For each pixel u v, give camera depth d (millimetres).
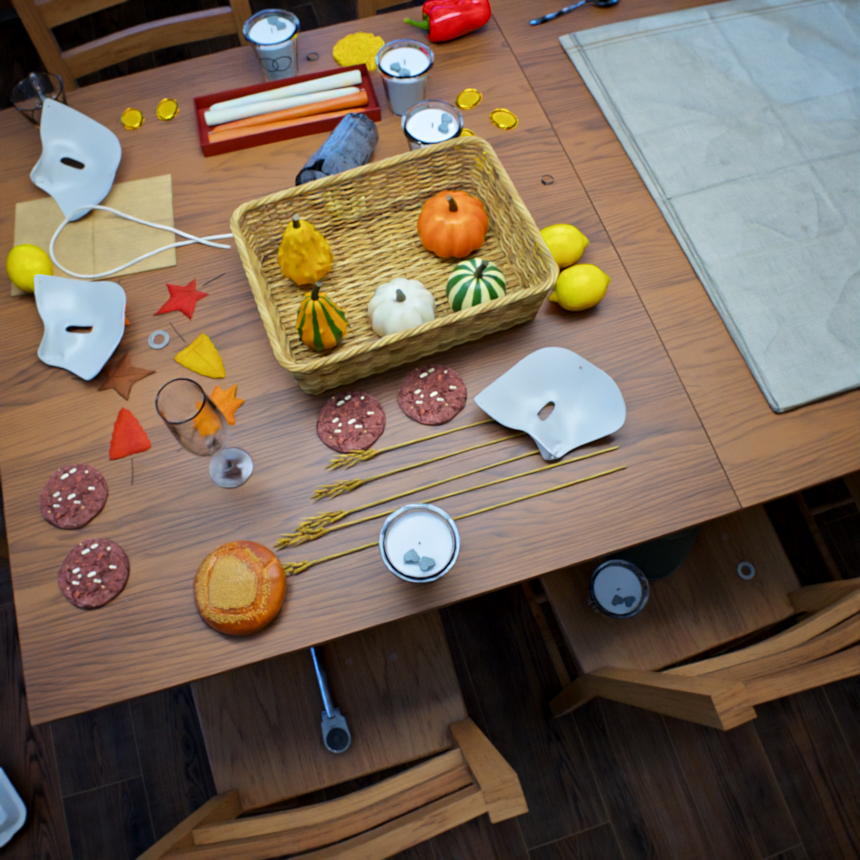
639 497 925
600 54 1197
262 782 1081
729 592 1179
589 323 1018
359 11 1393
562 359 959
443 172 1044
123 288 1049
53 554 904
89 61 1337
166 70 1213
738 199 1084
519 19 1248
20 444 960
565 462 939
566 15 1252
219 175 1124
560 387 966
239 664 854
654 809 1464
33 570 897
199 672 851
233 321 1026
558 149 1135
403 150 1137
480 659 1582
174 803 1476
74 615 876
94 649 861
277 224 1087
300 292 1032
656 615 1167
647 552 1195
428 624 1167
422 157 1012
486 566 895
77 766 1502
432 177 1047
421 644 1155
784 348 990
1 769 1456
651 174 1108
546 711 1540
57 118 1081
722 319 1015
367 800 847
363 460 947
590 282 974
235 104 1159
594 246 1066
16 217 1097
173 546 907
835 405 969
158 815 1467
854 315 1010
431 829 620
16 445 960
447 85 1189
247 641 864
